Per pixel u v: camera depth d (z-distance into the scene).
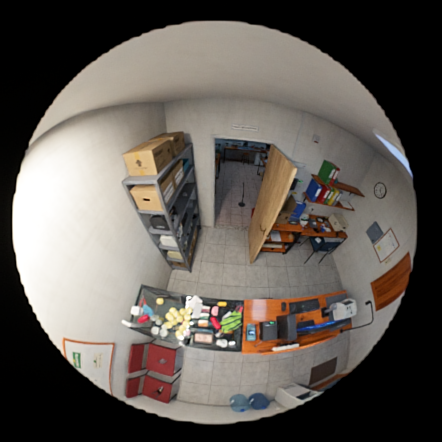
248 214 3.460
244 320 1.070
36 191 0.236
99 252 0.755
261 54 0.142
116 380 0.417
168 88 0.552
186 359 1.303
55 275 0.355
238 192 4.162
